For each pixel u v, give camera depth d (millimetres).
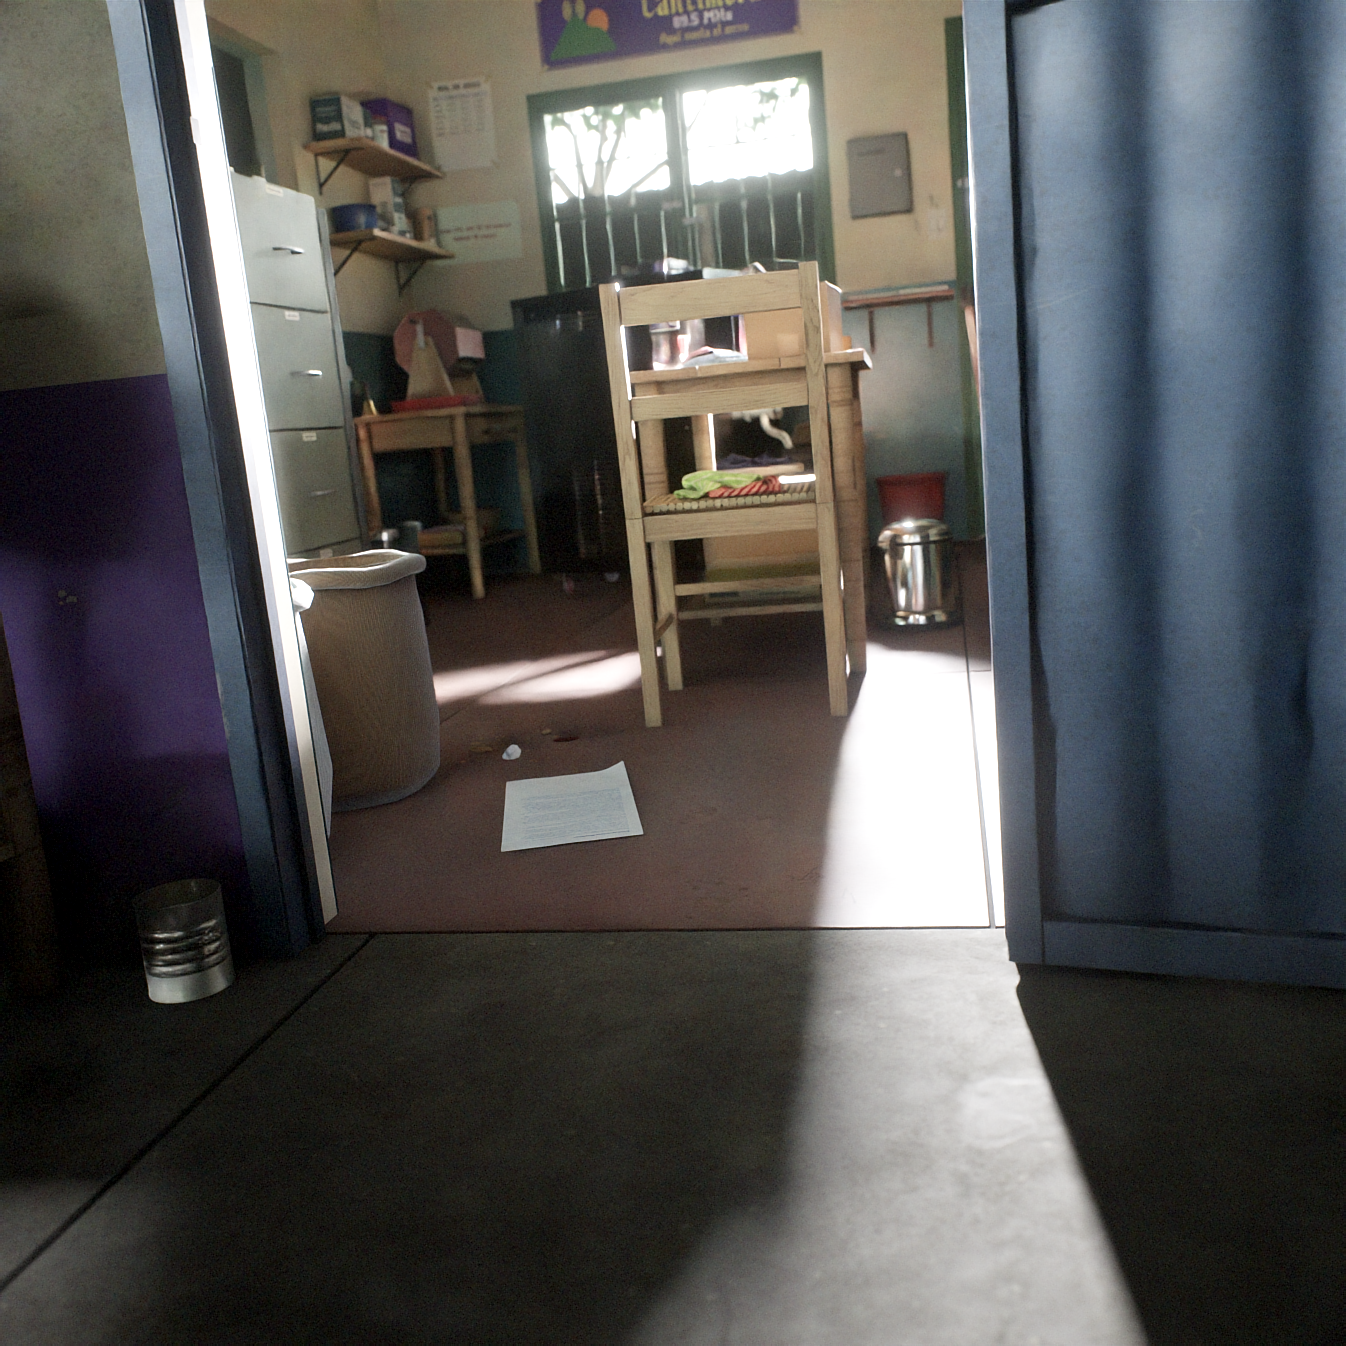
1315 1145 1050
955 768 2201
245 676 1569
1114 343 1247
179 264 1479
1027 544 1305
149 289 1495
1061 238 1246
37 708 1636
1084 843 1359
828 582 2596
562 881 1827
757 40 5377
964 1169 1061
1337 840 1268
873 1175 1064
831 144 5402
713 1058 1283
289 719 1635
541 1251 1006
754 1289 939
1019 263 1269
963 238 5373
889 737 2444
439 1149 1164
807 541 3431
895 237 5427
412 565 2271
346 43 5328
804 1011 1365
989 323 1273
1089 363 1259
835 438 2964
